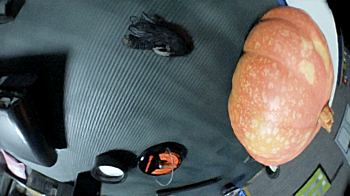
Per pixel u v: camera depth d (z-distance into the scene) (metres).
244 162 0.243
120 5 0.072
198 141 0.165
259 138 0.073
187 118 0.141
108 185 0.197
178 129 0.147
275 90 0.055
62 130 0.123
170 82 0.115
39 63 0.080
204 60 0.108
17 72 0.074
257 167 0.299
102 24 0.078
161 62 0.104
